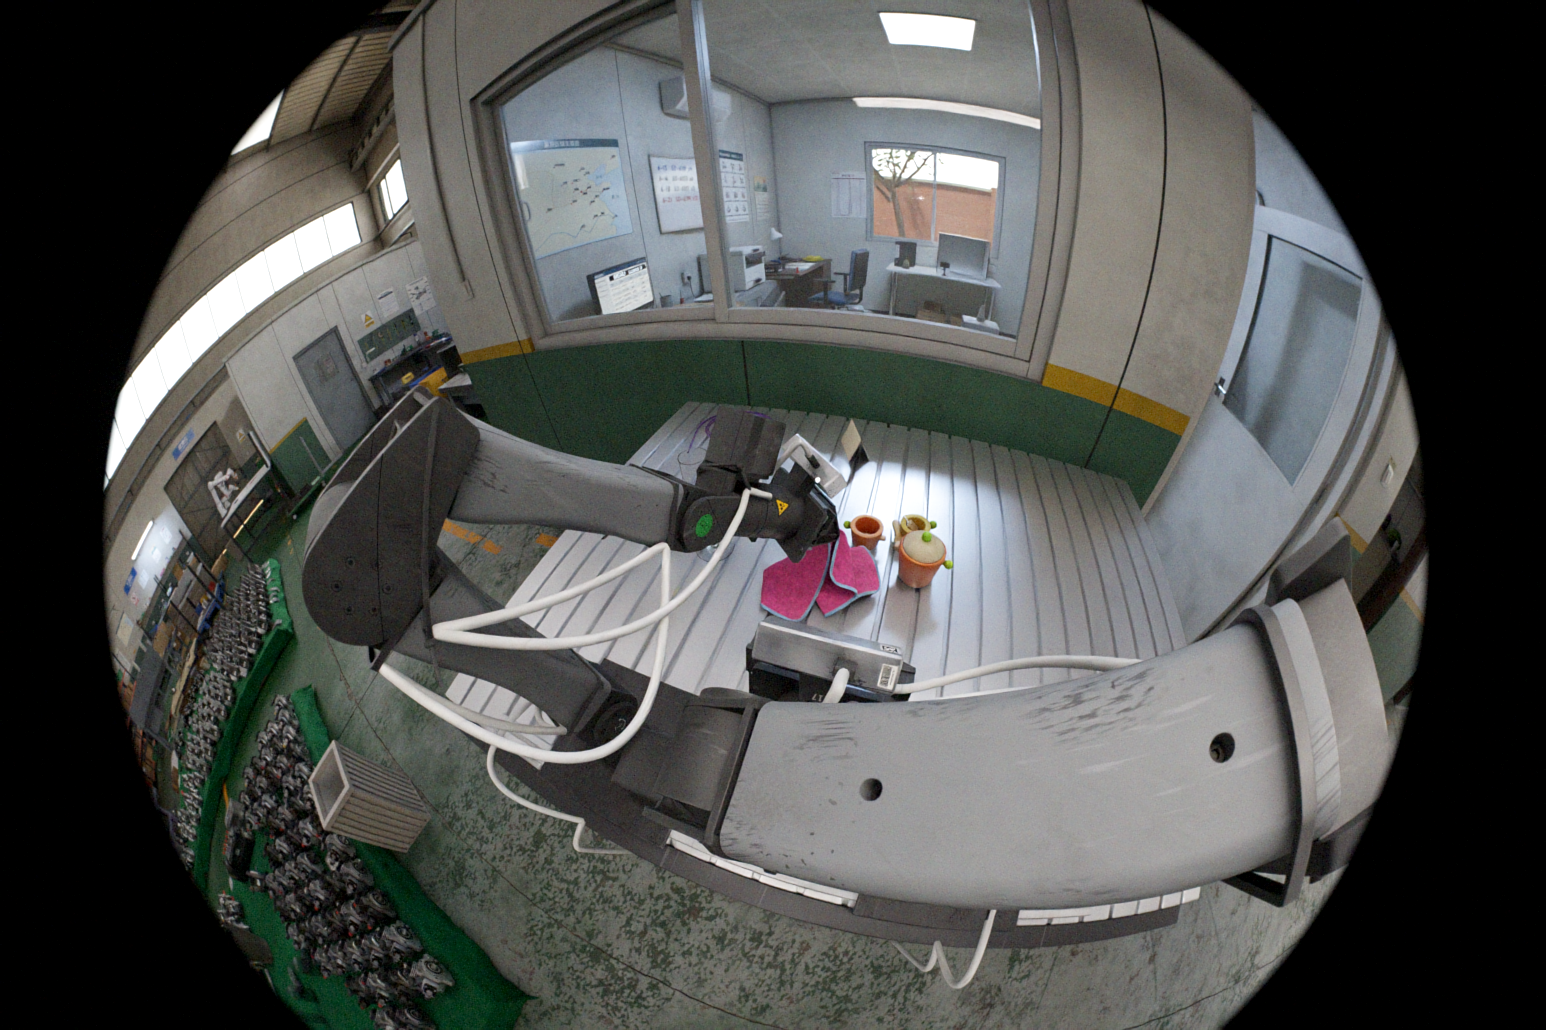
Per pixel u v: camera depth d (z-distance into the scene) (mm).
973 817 70
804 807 97
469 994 402
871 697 241
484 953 599
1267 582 654
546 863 903
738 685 512
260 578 1714
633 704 349
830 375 952
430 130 493
